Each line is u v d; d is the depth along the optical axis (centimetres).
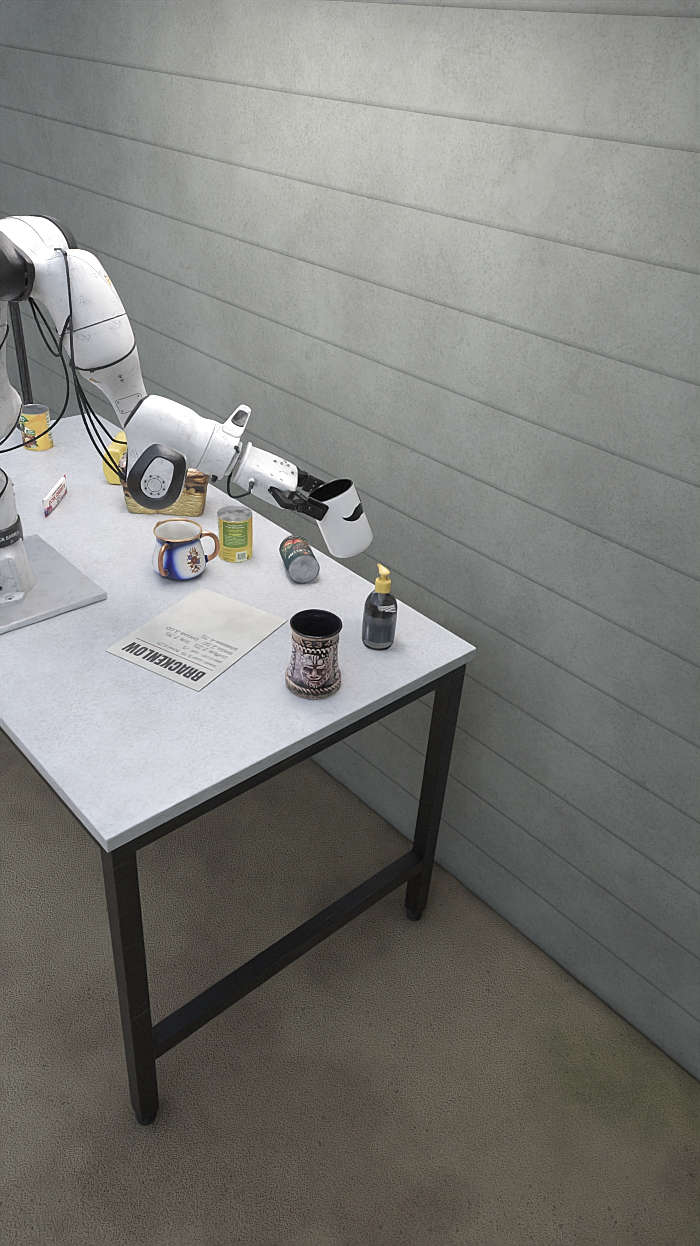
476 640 190.7
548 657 177.0
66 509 209.0
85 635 167.0
